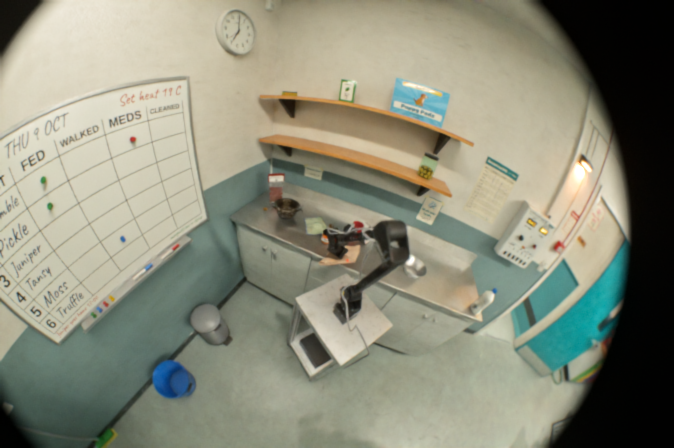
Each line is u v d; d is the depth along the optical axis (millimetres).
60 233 371
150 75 476
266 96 1038
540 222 561
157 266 816
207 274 1357
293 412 1010
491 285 1057
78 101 277
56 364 298
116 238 626
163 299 1003
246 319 1628
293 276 1409
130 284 713
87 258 503
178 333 1209
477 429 533
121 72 366
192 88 683
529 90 309
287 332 1562
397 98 746
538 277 707
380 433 817
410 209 1215
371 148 1137
